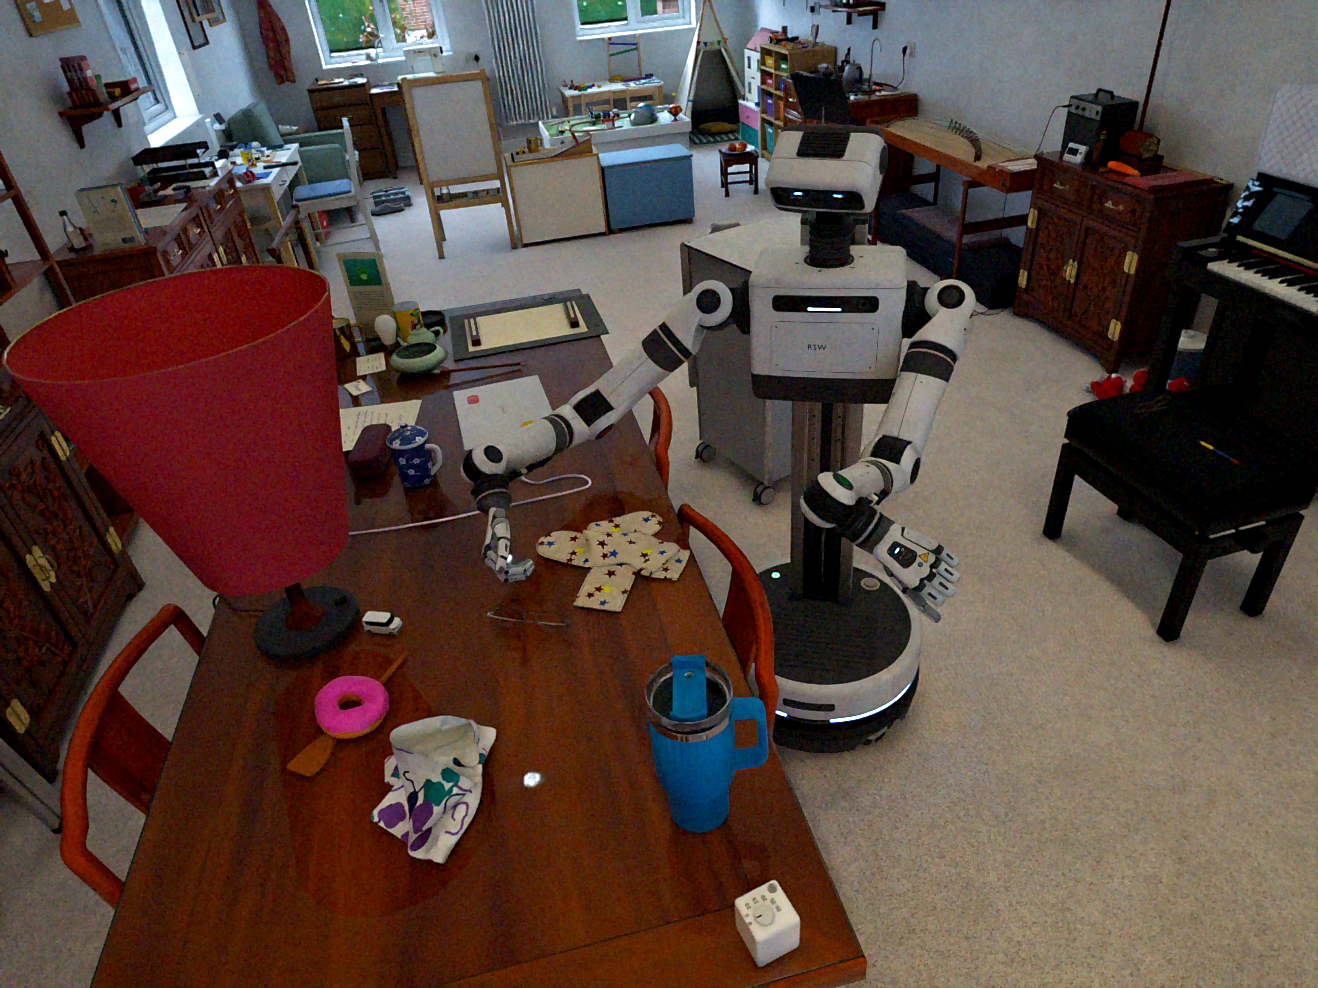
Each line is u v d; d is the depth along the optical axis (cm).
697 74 783.4
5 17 350.6
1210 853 182.6
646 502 166.5
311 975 93.9
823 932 93.5
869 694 197.1
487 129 550.7
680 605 140.5
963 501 297.0
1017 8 432.7
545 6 789.7
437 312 255.3
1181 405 243.8
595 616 139.9
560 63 818.5
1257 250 274.8
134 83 427.1
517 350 233.6
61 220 365.1
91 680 255.5
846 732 202.6
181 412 99.4
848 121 502.4
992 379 370.5
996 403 352.7
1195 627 238.2
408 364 218.7
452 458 186.9
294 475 114.6
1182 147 348.3
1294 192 258.2
